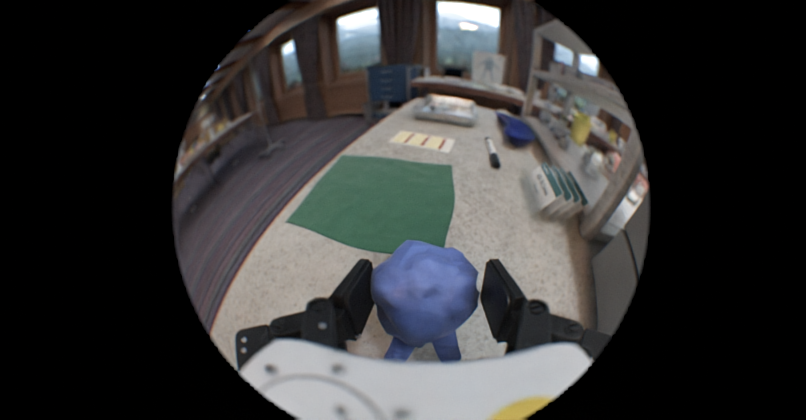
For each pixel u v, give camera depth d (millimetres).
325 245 207
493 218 237
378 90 1841
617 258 98
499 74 1580
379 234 219
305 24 1412
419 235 218
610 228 171
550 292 152
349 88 2490
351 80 2353
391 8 1232
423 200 261
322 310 59
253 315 125
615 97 84
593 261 148
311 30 1510
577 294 139
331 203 258
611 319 68
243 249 956
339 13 1539
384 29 1557
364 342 130
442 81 1491
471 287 85
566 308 131
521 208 250
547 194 217
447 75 1685
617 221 180
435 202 258
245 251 947
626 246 85
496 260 90
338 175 309
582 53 220
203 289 587
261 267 174
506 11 1031
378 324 144
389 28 1521
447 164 328
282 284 163
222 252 894
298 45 1750
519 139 370
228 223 1129
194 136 3509
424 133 437
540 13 656
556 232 213
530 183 265
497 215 241
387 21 1409
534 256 190
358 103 2674
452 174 306
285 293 156
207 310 483
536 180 253
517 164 344
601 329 76
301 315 57
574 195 195
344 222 232
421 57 1842
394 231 222
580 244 192
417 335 76
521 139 369
